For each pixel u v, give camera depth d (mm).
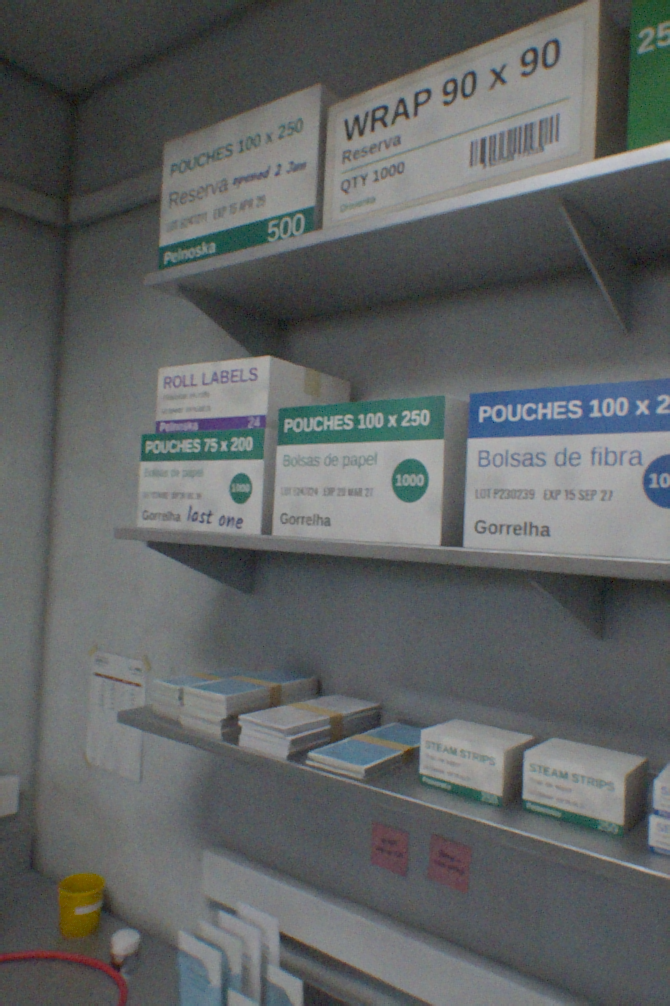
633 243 1090
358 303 1447
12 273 1997
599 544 883
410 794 1050
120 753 1851
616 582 1160
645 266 1160
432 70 1061
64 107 2109
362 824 1416
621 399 877
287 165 1220
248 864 1544
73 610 2003
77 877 1796
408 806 1035
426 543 1021
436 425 1022
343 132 1159
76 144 2115
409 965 1289
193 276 1331
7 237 1985
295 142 1212
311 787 1493
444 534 1017
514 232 1070
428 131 1059
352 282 1324
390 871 1373
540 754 1006
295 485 1172
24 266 2023
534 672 1231
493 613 1280
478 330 1326
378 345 1454
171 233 1379
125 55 1914
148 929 1757
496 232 1073
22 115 2012
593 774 959
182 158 1372
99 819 1889
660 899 1098
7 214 1984
